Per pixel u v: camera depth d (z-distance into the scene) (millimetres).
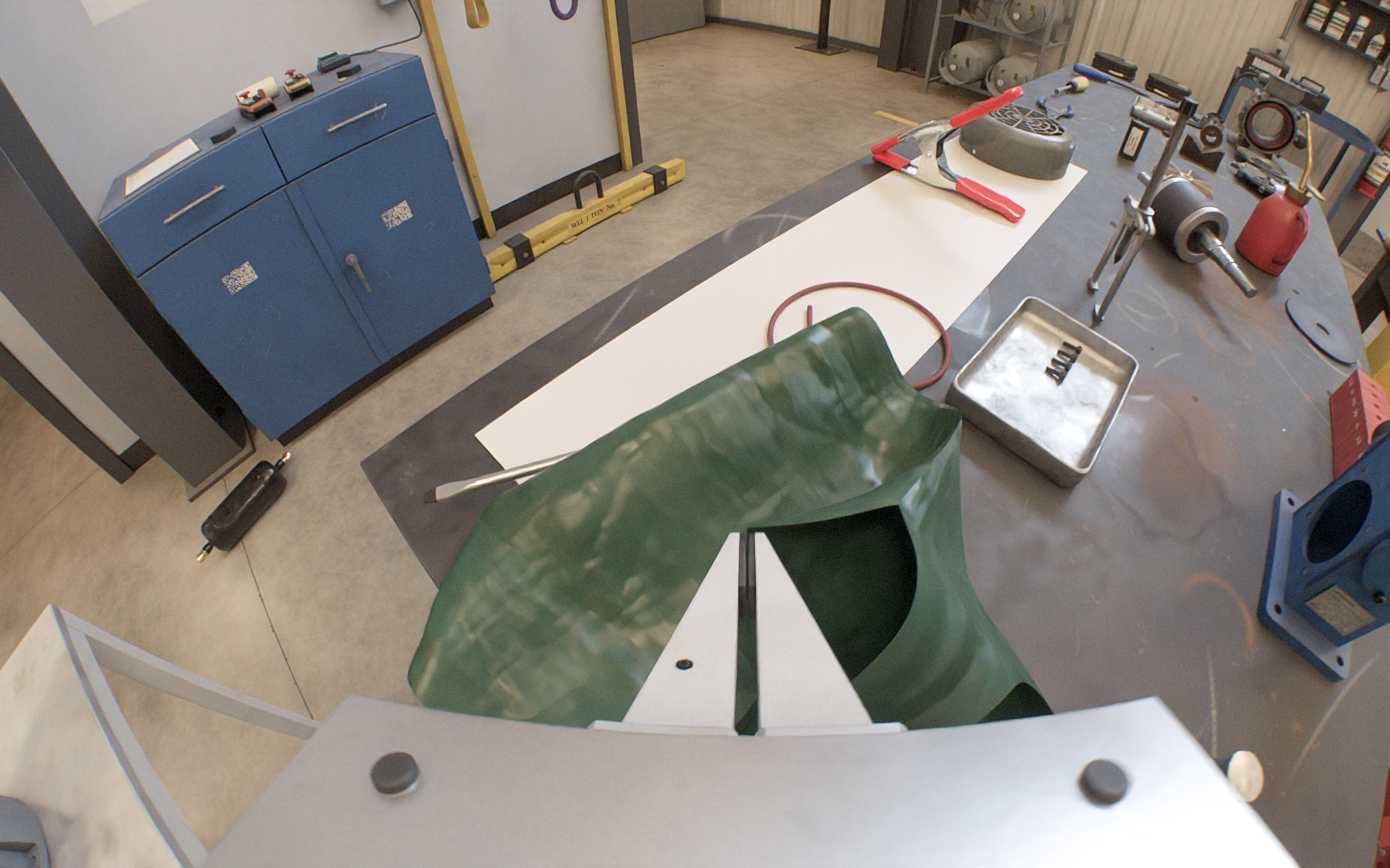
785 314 455
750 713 150
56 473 1517
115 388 1080
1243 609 267
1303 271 536
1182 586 285
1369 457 223
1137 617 277
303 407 1478
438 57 1572
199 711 1008
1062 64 2964
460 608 273
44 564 1246
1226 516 312
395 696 1072
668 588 301
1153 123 870
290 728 729
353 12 1294
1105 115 873
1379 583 186
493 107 1883
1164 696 244
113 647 427
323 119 1073
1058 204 592
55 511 1394
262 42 1151
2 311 908
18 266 734
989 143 635
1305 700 220
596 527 295
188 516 1377
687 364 422
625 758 60
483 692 265
